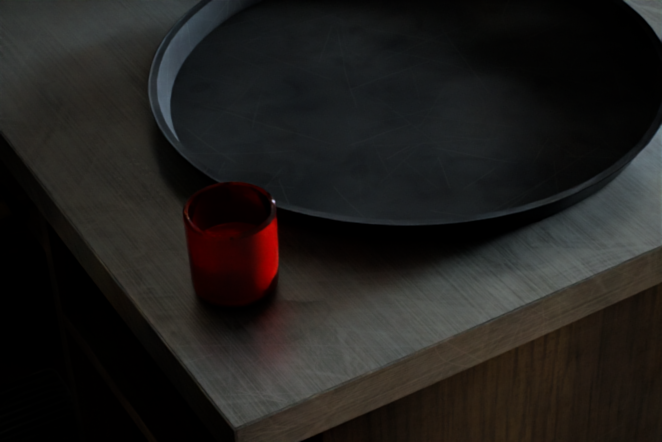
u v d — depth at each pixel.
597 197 1.090
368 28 1.256
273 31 1.257
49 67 1.238
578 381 1.129
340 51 1.232
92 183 1.122
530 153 1.124
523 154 1.123
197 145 1.145
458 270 1.037
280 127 1.158
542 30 1.245
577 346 1.108
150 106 1.151
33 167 1.139
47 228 1.443
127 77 1.223
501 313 1.004
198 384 0.966
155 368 1.437
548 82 1.190
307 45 1.240
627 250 1.046
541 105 1.168
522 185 1.096
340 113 1.169
